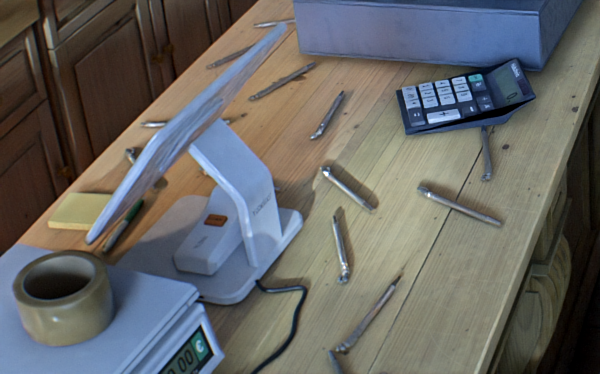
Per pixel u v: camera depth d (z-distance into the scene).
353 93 1.851
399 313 1.341
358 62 1.954
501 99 1.759
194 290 1.186
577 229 2.716
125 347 1.093
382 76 1.902
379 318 1.331
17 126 2.541
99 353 1.084
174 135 1.260
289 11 2.170
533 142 1.685
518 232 1.480
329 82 1.891
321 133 1.731
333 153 1.681
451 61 1.904
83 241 1.490
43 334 1.086
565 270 1.934
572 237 2.657
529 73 1.886
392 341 1.292
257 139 1.728
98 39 2.874
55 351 1.085
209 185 1.613
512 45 1.861
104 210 1.268
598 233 2.957
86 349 1.089
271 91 1.871
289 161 1.666
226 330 1.315
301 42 1.962
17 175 2.549
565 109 1.771
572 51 1.953
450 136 1.712
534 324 1.871
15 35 2.485
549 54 1.913
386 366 1.253
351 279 1.402
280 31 1.442
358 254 1.449
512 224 1.497
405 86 1.865
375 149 1.687
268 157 1.678
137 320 1.133
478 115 1.718
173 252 1.433
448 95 1.778
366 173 1.627
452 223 1.505
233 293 1.353
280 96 1.854
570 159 2.076
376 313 1.333
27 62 2.583
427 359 1.261
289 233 1.470
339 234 1.477
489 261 1.426
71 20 2.737
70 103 2.746
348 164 1.651
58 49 2.682
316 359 1.266
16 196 2.546
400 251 1.452
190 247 1.392
